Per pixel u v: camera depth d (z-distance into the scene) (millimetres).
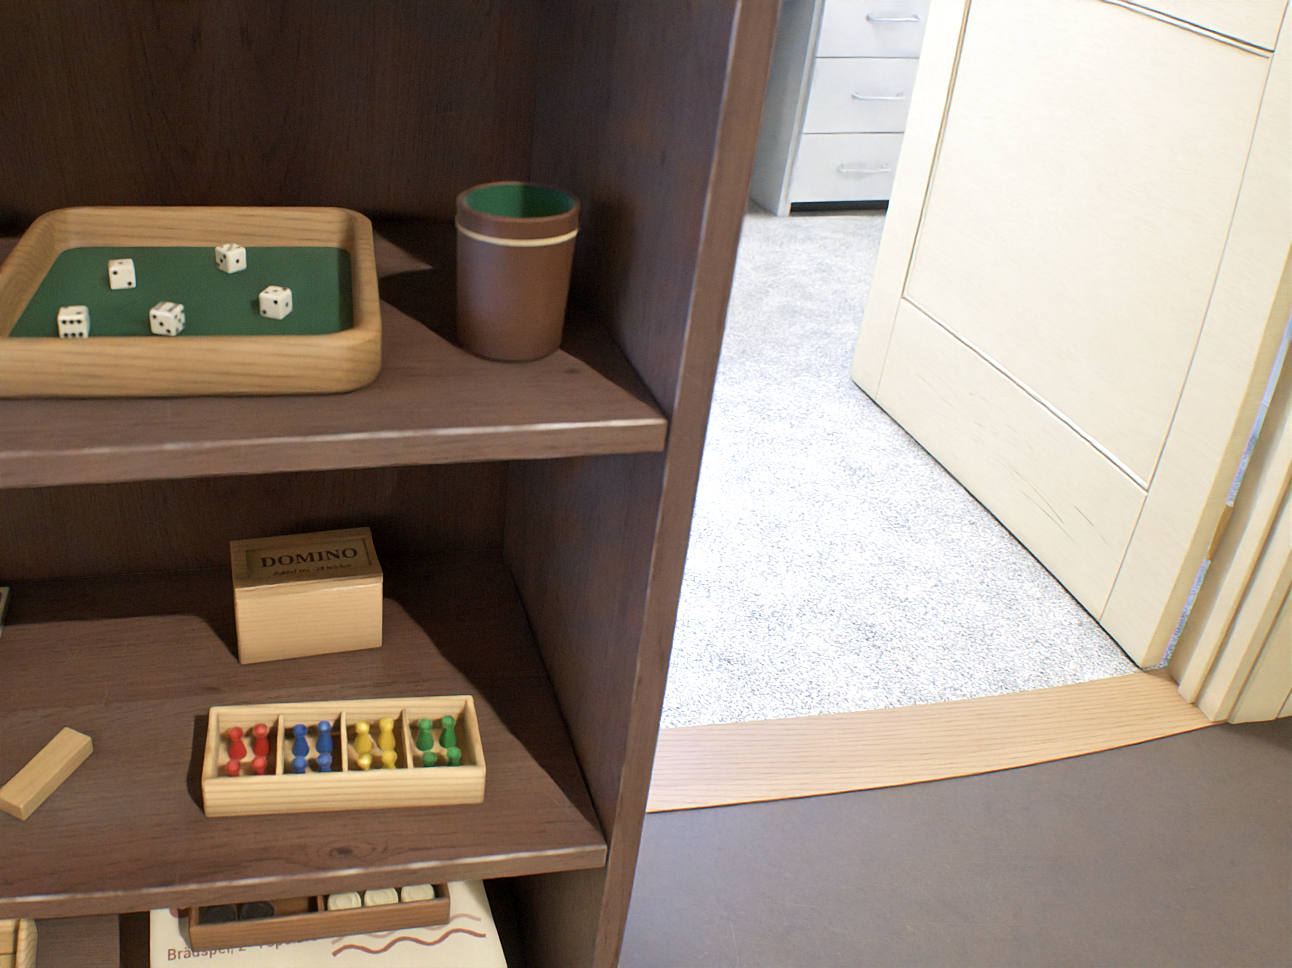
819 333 2568
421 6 824
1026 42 1738
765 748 1415
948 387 2004
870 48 3083
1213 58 1332
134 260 780
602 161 707
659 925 1188
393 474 1015
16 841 757
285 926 933
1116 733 1425
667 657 685
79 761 817
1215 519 1415
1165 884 1193
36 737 843
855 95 3132
